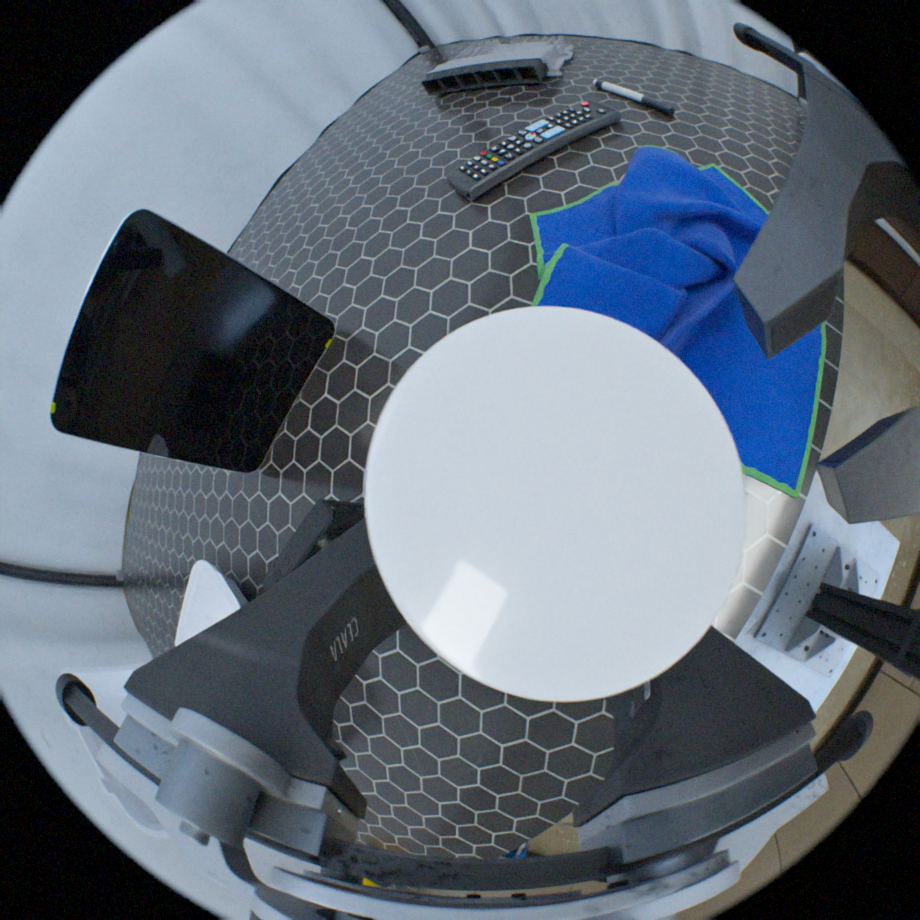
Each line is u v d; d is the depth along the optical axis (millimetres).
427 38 445
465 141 347
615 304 239
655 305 222
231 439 318
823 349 179
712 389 218
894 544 306
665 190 218
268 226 474
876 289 632
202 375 259
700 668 50
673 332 218
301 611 63
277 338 302
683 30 188
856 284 688
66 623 330
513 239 296
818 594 369
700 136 237
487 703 242
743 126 214
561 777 207
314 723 51
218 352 261
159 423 243
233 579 364
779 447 193
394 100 442
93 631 386
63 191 152
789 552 423
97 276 136
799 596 392
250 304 261
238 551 365
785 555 426
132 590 512
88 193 210
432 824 231
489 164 295
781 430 194
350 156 432
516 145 292
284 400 347
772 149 199
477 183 298
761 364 204
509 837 203
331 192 422
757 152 208
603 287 242
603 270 240
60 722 132
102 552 500
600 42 312
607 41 307
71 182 156
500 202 309
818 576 382
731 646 53
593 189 275
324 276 381
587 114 265
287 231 443
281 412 352
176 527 435
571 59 322
